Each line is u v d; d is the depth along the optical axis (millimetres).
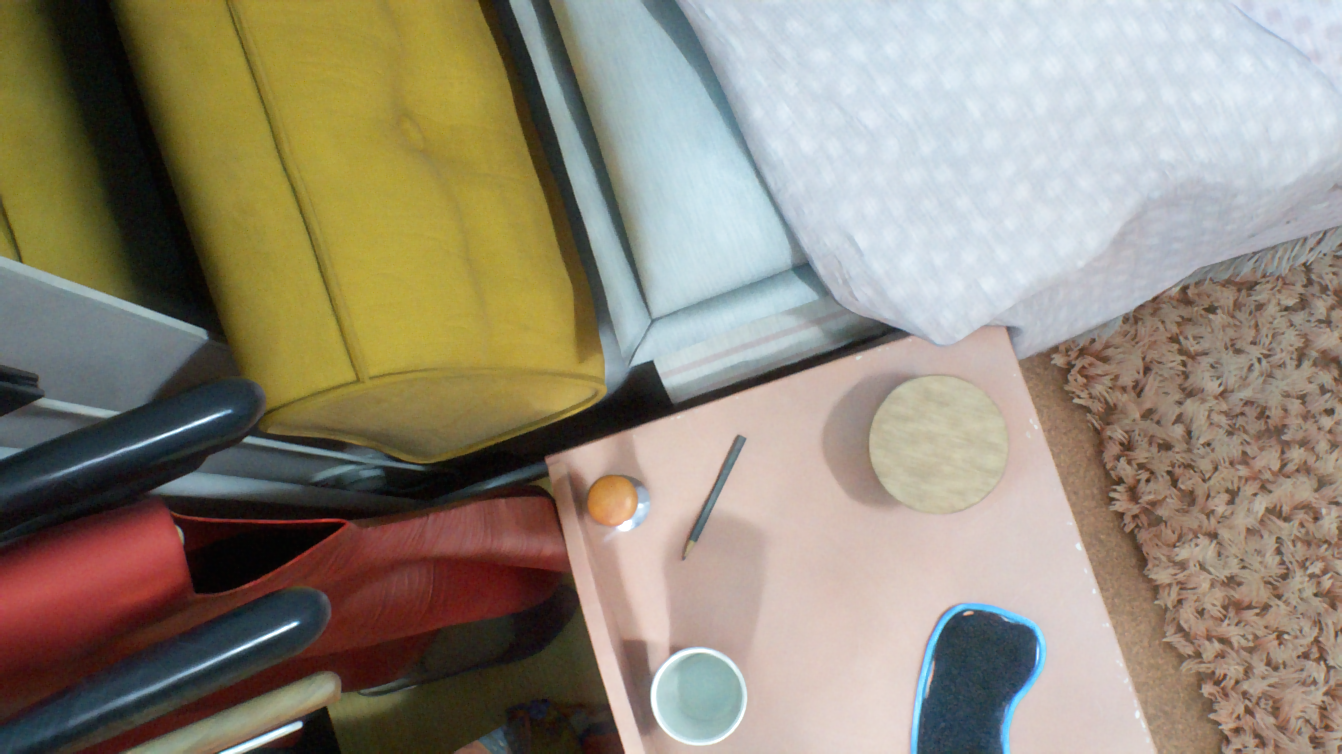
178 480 1069
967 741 1311
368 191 1011
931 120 1176
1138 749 1309
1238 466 1928
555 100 1232
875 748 1331
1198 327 1931
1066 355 1959
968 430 1289
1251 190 1260
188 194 976
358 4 1069
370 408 1039
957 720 1314
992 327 1362
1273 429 1913
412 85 1136
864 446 1361
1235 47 1203
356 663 1344
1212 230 1339
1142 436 1917
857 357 1371
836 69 1164
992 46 1168
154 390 1090
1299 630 1890
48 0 935
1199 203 1294
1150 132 1208
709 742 1244
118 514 595
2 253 758
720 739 1244
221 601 683
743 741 1342
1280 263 1791
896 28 1162
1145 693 1915
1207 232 1344
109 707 583
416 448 1296
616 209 1221
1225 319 1918
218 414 634
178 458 634
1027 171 1214
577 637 1734
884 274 1218
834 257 1203
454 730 1736
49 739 572
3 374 573
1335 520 1884
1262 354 1938
